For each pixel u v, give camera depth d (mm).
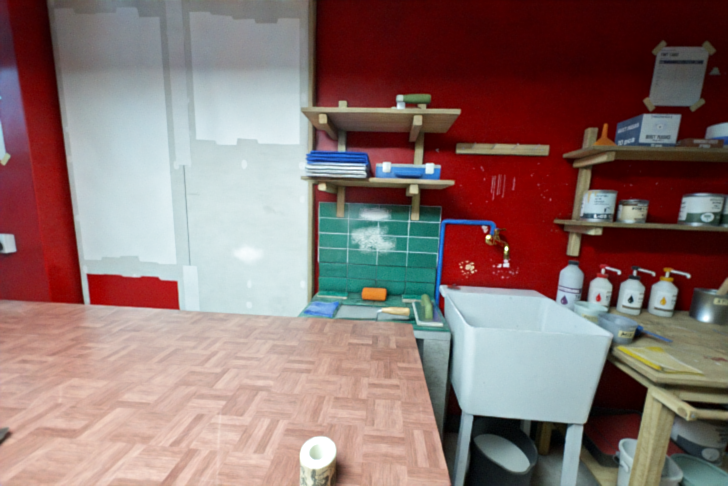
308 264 1355
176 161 1338
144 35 1262
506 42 1205
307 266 1370
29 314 869
